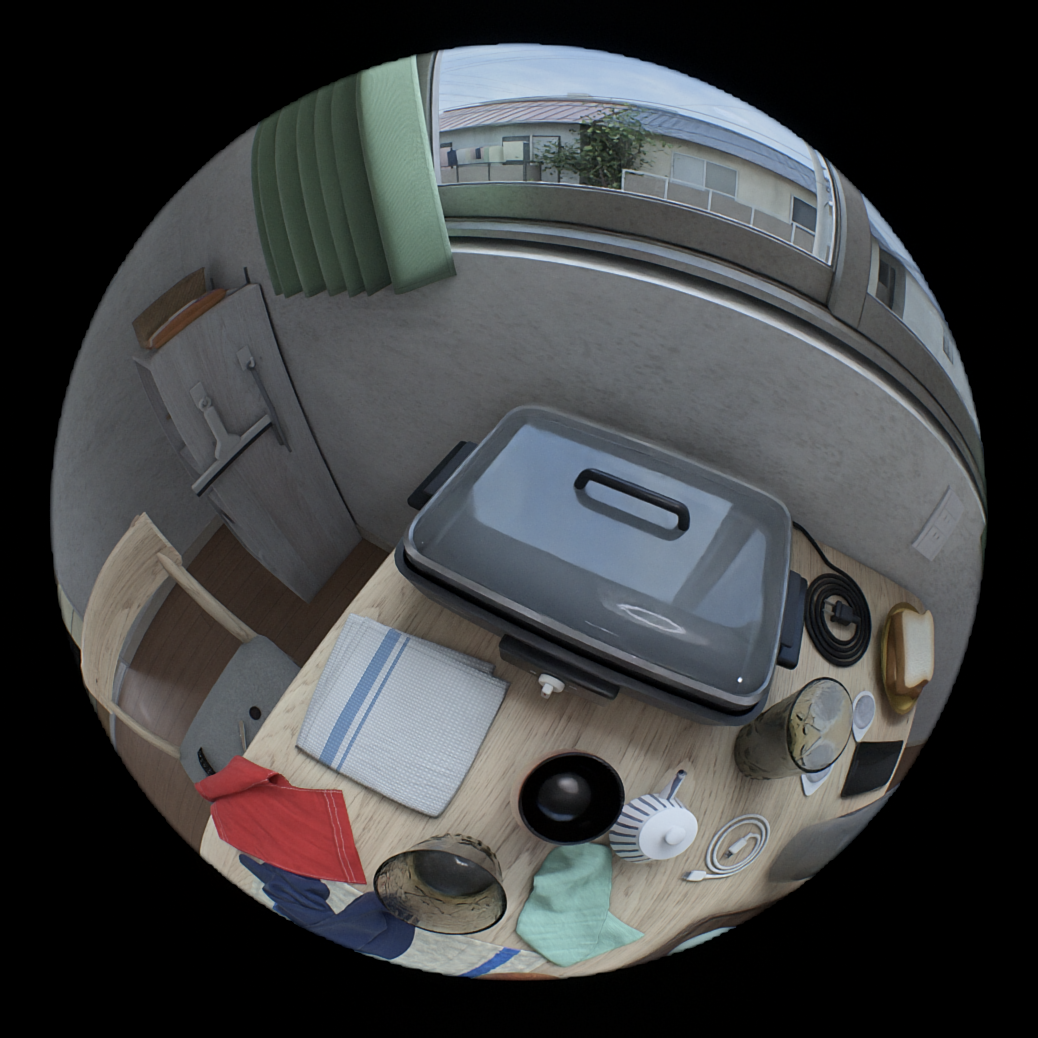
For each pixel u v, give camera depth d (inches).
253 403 27.67
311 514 39.60
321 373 28.03
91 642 9.08
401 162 10.81
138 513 34.64
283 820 8.44
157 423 34.25
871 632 12.44
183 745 16.32
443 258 15.53
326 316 22.79
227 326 21.79
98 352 17.00
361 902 6.03
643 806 8.49
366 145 9.18
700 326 13.09
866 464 12.22
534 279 15.08
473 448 15.92
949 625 11.10
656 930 5.59
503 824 9.52
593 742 11.28
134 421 29.96
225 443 25.37
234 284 24.55
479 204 16.09
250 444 28.25
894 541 13.14
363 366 24.92
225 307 20.68
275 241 14.83
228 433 25.71
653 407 17.00
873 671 11.16
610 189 13.08
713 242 12.58
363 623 13.51
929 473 9.58
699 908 6.02
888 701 9.83
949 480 8.46
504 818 9.66
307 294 17.26
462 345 19.76
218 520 50.22
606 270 13.46
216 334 21.17
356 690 11.86
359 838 8.74
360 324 21.98
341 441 34.39
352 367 25.58
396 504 37.73
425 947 5.16
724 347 13.15
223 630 40.22
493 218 16.69
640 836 7.26
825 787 8.36
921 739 17.36
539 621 10.75
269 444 31.09
